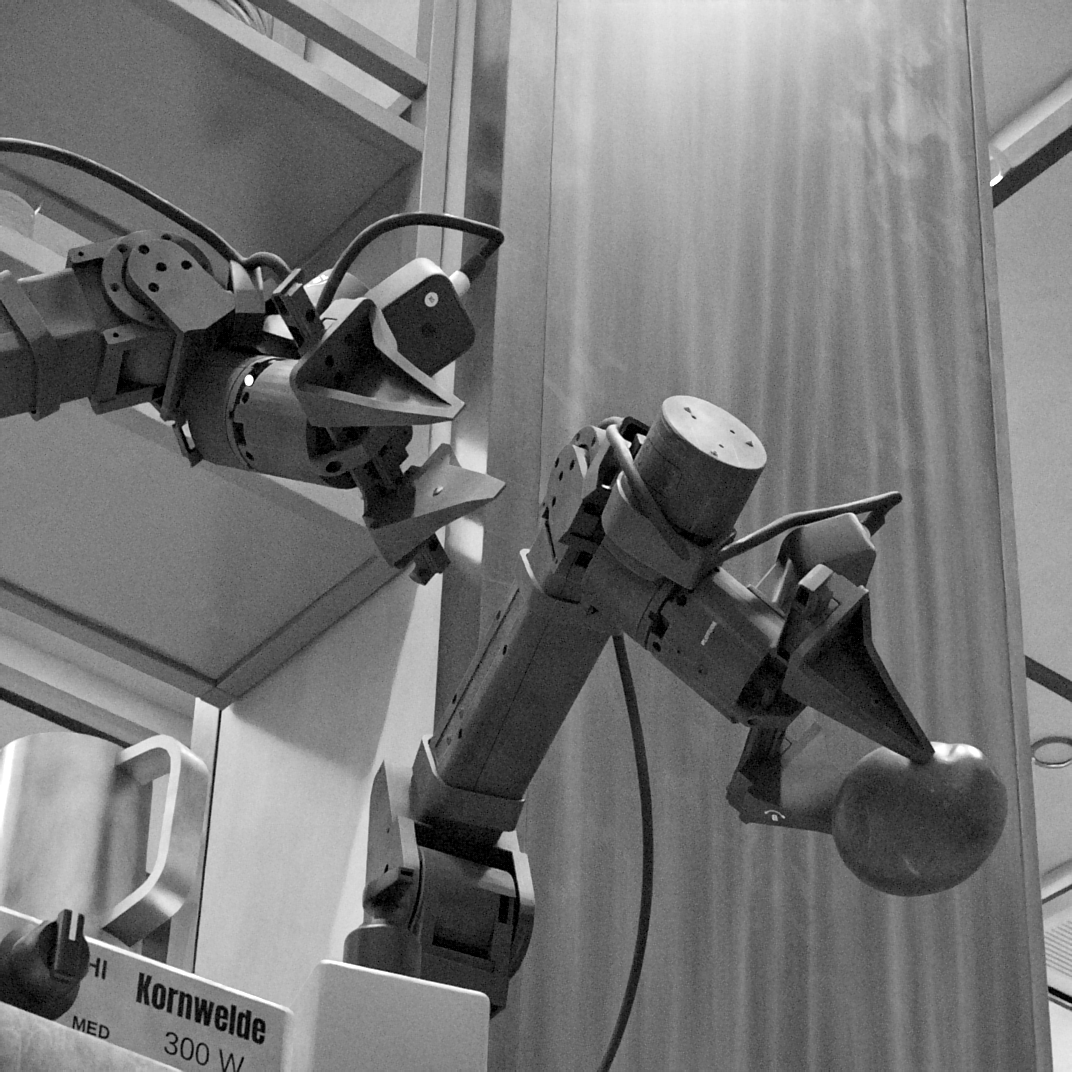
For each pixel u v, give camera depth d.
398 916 1.276
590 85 2.539
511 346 2.320
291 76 2.411
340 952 2.158
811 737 1.552
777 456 2.493
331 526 2.244
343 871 2.199
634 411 2.391
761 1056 2.172
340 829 2.226
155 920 1.092
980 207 2.877
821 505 2.505
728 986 2.180
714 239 2.564
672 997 2.136
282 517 2.248
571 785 2.159
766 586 1.548
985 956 2.395
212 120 2.464
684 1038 2.127
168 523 2.259
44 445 2.186
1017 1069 2.361
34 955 0.995
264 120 2.462
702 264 2.537
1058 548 6.336
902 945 2.332
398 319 1.486
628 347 2.421
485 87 2.490
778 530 1.537
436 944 1.643
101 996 1.031
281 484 2.206
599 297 2.423
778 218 2.642
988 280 2.829
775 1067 2.177
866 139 2.795
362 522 2.245
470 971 1.630
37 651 7.069
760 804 1.526
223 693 2.434
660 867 2.185
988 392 2.750
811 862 2.301
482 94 2.489
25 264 2.129
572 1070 2.041
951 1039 2.323
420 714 2.191
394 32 2.693
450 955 1.631
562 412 2.331
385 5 2.733
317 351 1.399
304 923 2.218
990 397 2.749
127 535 2.274
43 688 6.970
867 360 2.641
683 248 2.529
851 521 1.554
